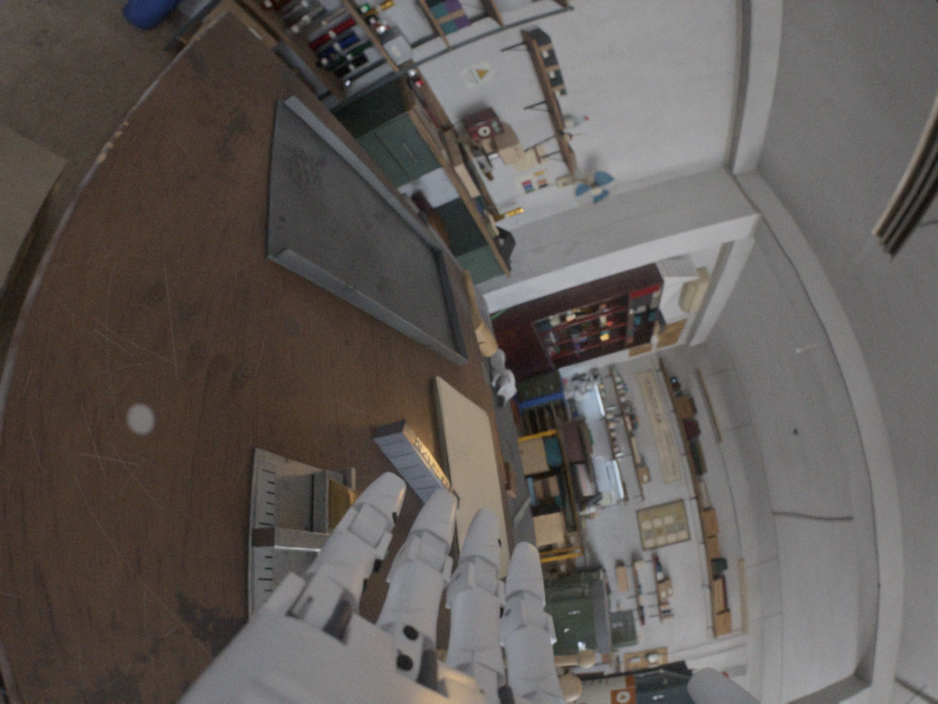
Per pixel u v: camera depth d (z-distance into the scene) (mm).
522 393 6598
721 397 5396
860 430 1627
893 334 1260
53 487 73
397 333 318
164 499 108
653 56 1602
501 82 1941
